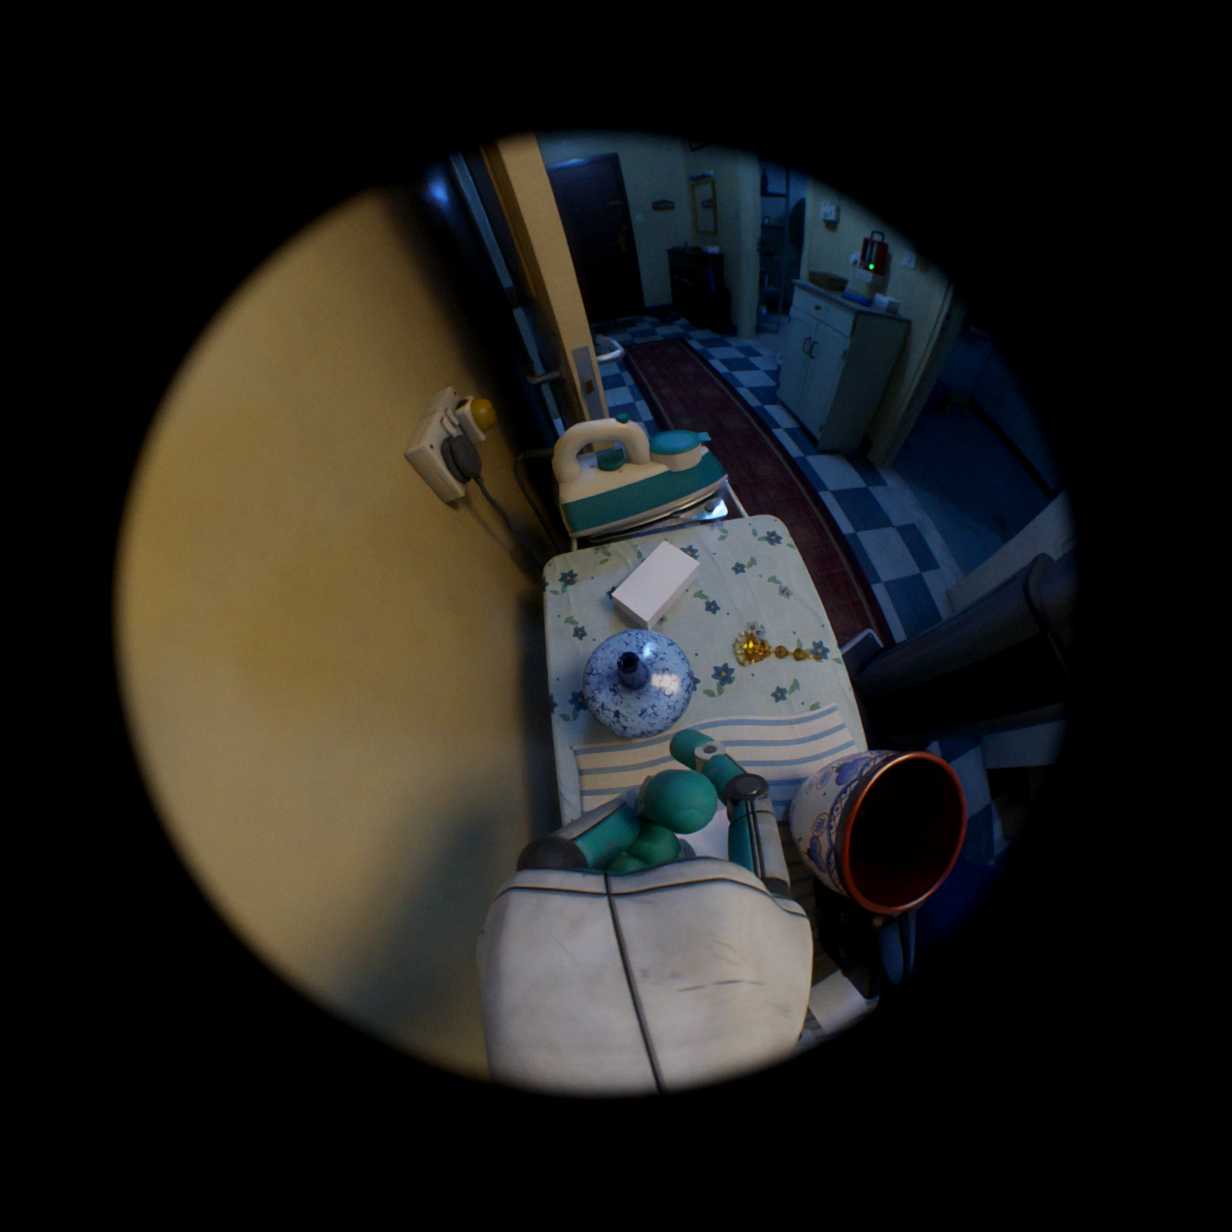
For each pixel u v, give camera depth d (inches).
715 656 12.82
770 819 3.51
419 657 10.11
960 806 3.86
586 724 12.79
